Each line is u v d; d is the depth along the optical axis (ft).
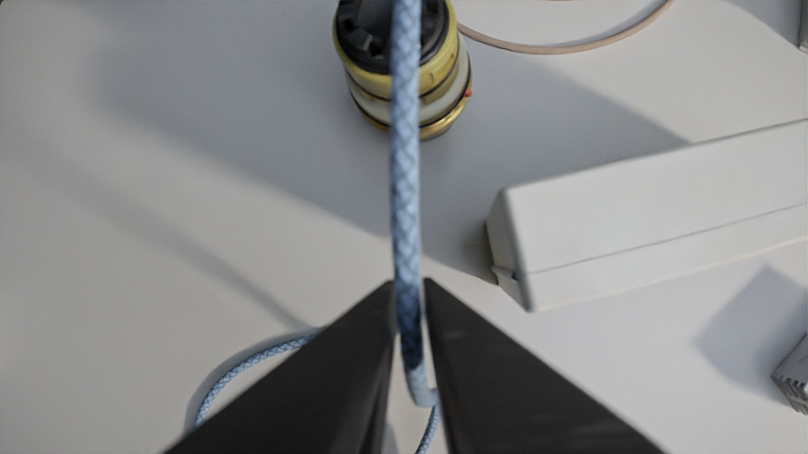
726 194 0.434
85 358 0.896
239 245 0.879
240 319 0.871
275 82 0.890
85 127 0.924
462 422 0.208
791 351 0.778
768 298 0.790
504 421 0.199
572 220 0.446
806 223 0.425
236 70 0.899
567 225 0.447
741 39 0.819
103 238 0.906
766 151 0.433
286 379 0.234
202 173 0.893
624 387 0.806
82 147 0.922
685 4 0.832
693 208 0.437
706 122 0.818
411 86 0.293
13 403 0.909
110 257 0.902
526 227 0.450
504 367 0.235
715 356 0.794
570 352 0.818
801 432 0.768
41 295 0.914
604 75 0.839
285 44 0.893
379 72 0.517
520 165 0.843
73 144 0.924
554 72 0.847
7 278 0.925
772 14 0.815
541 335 0.824
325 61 0.884
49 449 0.895
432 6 0.499
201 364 0.873
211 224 0.886
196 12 0.915
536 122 0.845
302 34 0.891
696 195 0.437
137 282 0.894
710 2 0.828
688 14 0.831
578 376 0.814
